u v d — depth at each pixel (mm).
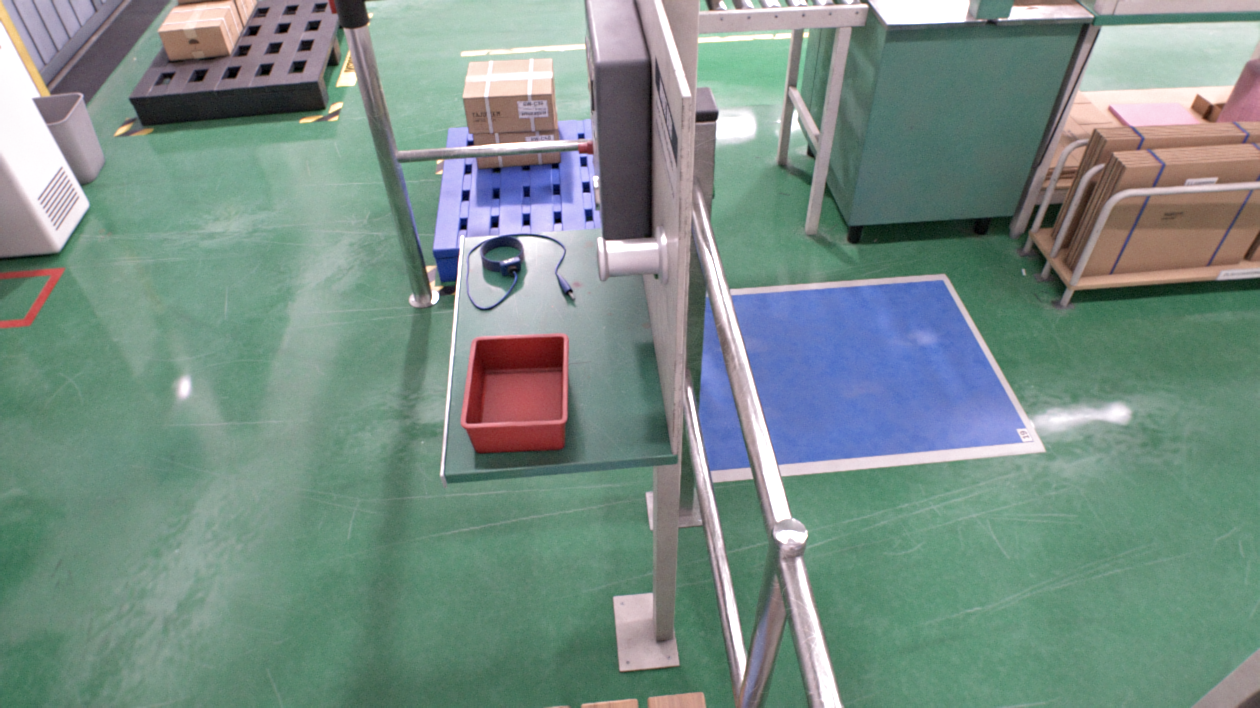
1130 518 2013
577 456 1002
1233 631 1795
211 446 2220
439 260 2634
